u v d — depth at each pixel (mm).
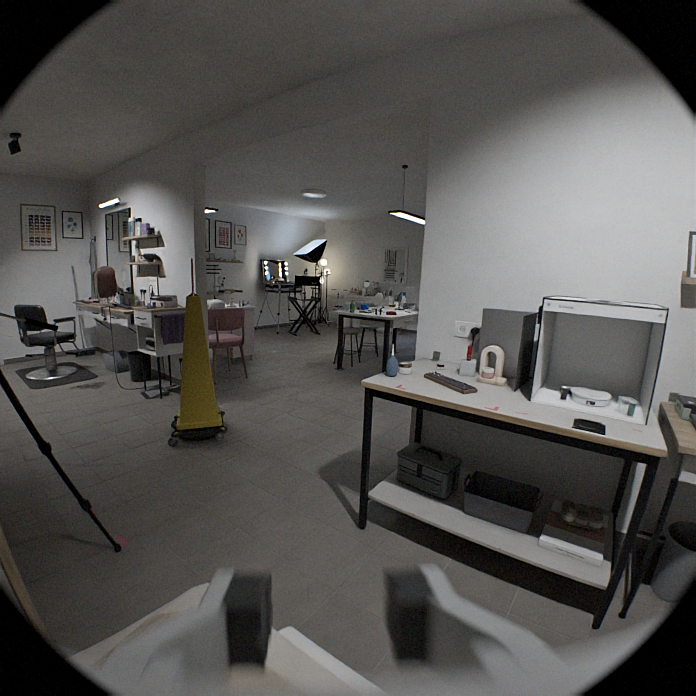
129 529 1628
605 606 1107
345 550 1596
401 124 2952
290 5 1514
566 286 1615
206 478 2122
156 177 3604
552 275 1644
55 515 1651
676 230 1317
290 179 4935
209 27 1660
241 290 6986
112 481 2008
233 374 4321
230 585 85
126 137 3203
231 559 1504
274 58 1993
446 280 1956
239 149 2826
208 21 1607
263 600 81
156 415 3010
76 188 4682
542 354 1447
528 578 1421
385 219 8023
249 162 4155
